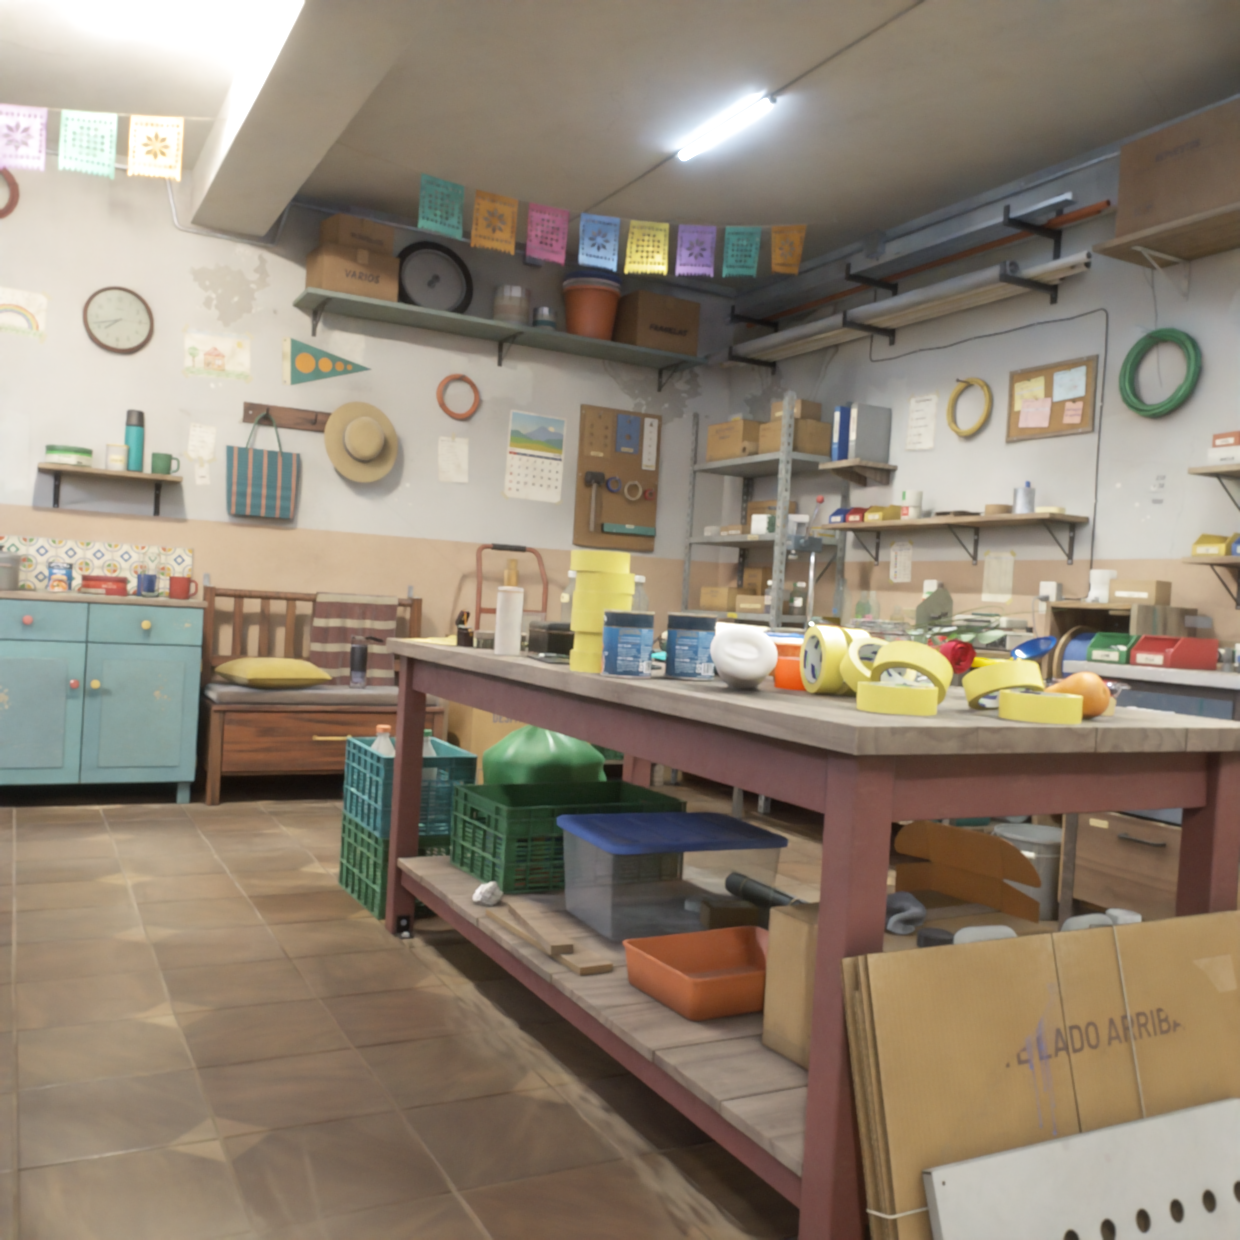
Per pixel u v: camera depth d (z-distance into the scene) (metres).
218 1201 1.639
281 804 4.629
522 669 2.203
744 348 5.584
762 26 3.368
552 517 5.678
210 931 2.897
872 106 3.850
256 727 4.566
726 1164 1.838
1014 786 1.519
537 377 5.610
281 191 4.381
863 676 1.699
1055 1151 1.377
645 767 3.286
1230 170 3.285
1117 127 3.899
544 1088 2.082
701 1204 1.710
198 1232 1.558
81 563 4.695
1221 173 3.311
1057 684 1.654
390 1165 1.771
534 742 3.399
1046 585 4.141
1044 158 4.191
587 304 5.428
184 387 4.860
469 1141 1.864
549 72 3.742
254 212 4.648
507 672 2.268
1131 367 3.876
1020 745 1.457
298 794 4.873
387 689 4.951
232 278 4.930
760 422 5.497
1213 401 3.638
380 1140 1.849
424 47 3.621
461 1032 2.327
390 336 5.262
